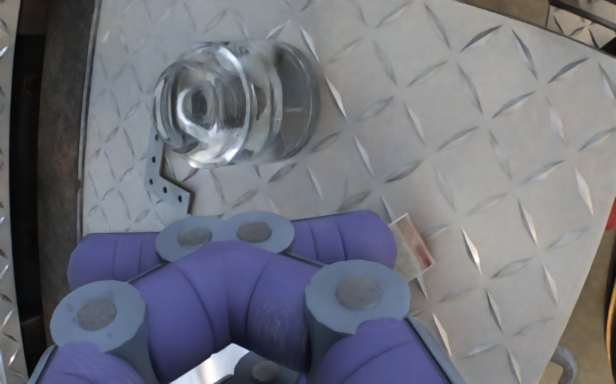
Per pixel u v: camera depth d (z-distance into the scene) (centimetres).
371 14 29.1
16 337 56.4
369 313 8.1
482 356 29.0
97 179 47.0
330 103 31.8
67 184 50.3
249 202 36.8
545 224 25.6
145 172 41.7
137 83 41.1
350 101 31.0
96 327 7.7
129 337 7.6
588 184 23.8
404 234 28.4
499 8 105.5
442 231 29.2
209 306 9.0
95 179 47.2
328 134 32.3
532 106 24.9
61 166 50.5
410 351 7.2
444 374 6.8
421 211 29.8
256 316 8.9
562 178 24.6
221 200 38.2
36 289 65.0
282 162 34.6
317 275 9.1
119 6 41.2
